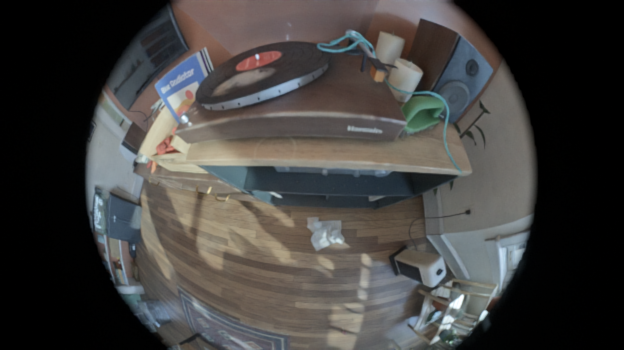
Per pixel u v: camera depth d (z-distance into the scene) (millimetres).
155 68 171
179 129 172
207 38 218
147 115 456
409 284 632
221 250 799
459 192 509
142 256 626
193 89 287
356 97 166
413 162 204
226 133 193
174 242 791
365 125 167
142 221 838
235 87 157
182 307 480
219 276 714
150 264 617
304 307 640
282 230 859
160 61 159
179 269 687
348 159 210
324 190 475
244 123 173
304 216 889
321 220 875
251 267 759
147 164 433
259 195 643
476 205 355
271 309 628
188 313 463
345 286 693
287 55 193
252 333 499
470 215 387
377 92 172
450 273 572
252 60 200
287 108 161
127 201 630
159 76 257
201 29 166
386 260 738
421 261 463
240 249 808
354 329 524
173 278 627
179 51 179
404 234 794
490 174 265
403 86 223
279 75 159
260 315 599
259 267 761
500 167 189
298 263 772
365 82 183
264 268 759
